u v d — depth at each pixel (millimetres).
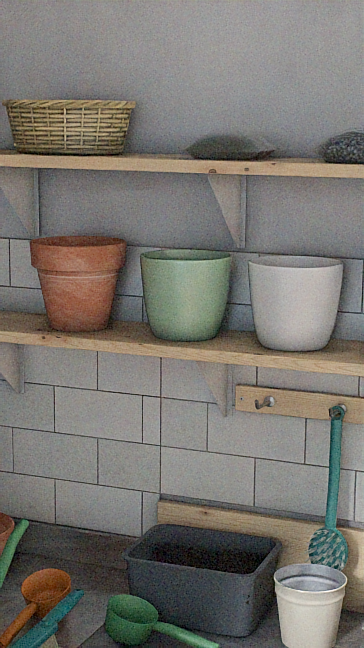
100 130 2159
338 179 2166
